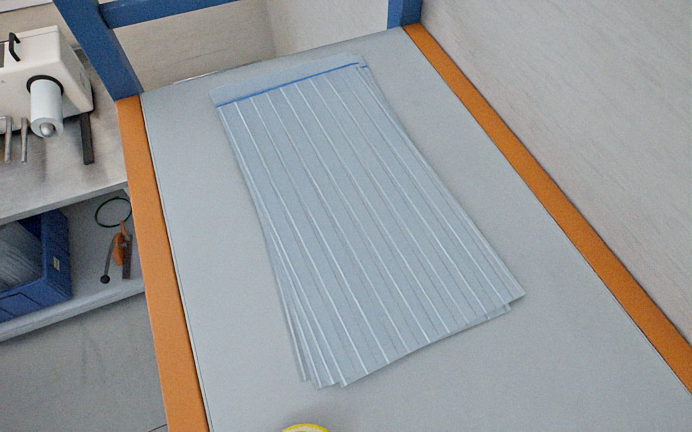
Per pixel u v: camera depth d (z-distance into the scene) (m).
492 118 0.544
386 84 0.577
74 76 1.463
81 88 1.494
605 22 0.368
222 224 0.459
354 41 0.628
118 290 1.934
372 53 0.613
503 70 0.516
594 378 0.373
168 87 0.576
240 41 1.939
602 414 0.357
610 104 0.390
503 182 0.488
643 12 0.335
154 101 0.561
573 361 0.381
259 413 0.359
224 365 0.380
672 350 0.387
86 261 2.013
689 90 0.322
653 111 0.354
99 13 0.488
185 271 0.429
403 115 0.546
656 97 0.347
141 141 0.525
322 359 0.377
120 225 2.026
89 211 2.165
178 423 0.355
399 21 0.646
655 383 0.371
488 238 0.449
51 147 1.486
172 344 0.391
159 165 0.503
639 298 0.414
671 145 0.349
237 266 0.432
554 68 0.439
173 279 0.426
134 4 0.500
